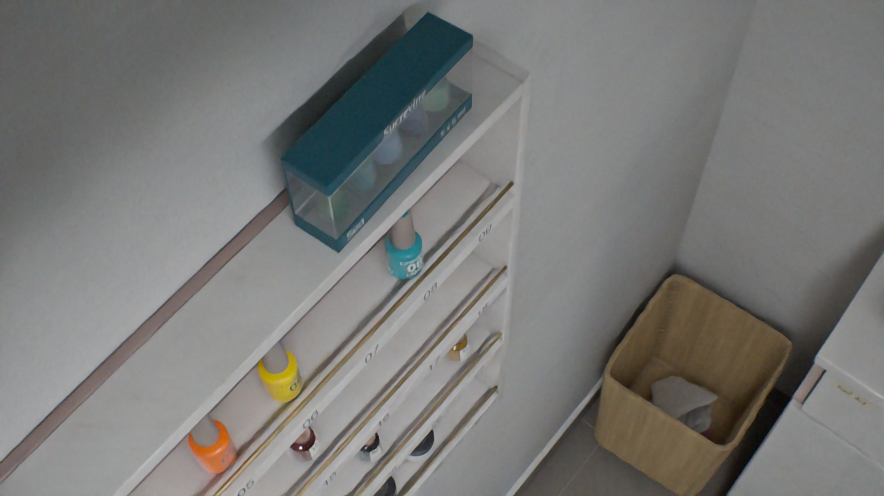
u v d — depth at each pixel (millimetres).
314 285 707
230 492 784
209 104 624
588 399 2271
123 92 554
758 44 1647
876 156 1635
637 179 1577
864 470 1580
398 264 859
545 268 1430
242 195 710
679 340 2293
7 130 498
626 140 1409
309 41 673
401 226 824
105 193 589
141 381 670
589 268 1638
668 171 1719
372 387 982
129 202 612
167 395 664
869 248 1792
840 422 1538
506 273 1042
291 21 645
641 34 1214
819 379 1620
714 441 2288
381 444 1083
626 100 1309
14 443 644
